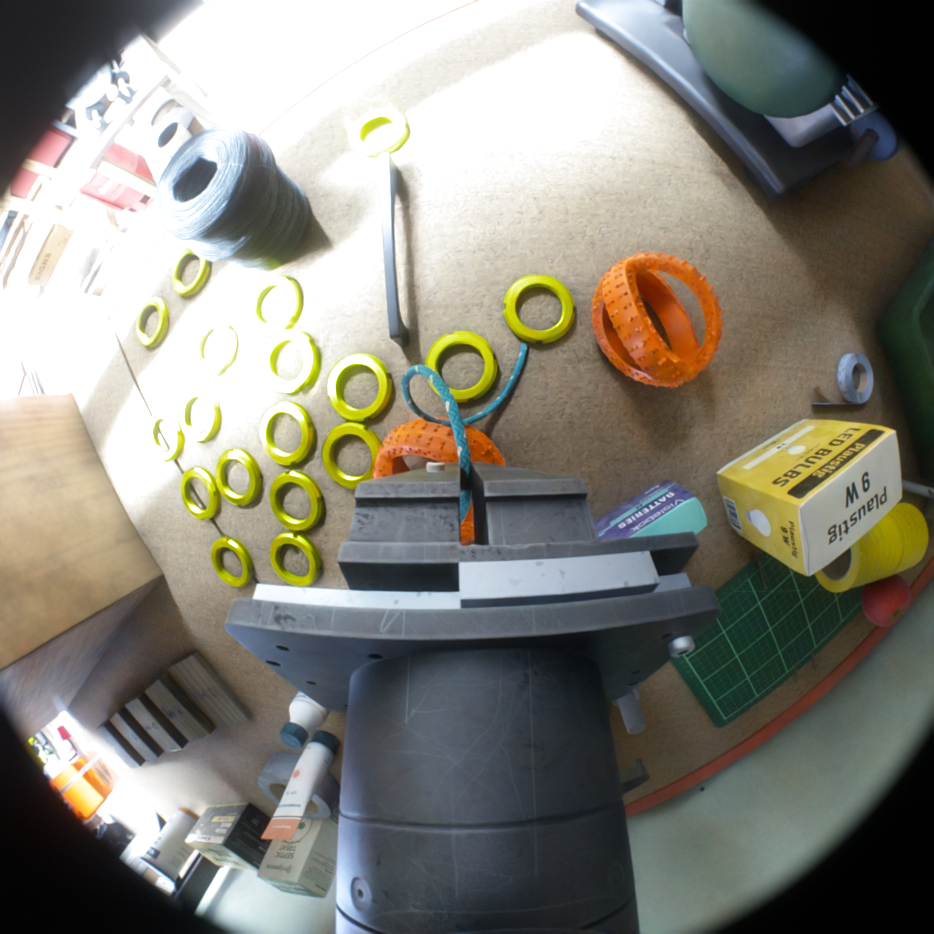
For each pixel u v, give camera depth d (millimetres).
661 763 361
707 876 240
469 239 291
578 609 64
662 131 257
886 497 180
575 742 54
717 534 312
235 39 1039
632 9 194
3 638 141
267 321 315
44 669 213
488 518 85
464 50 255
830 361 275
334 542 341
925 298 187
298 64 1076
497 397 310
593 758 53
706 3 120
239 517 347
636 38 204
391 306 276
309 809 375
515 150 274
